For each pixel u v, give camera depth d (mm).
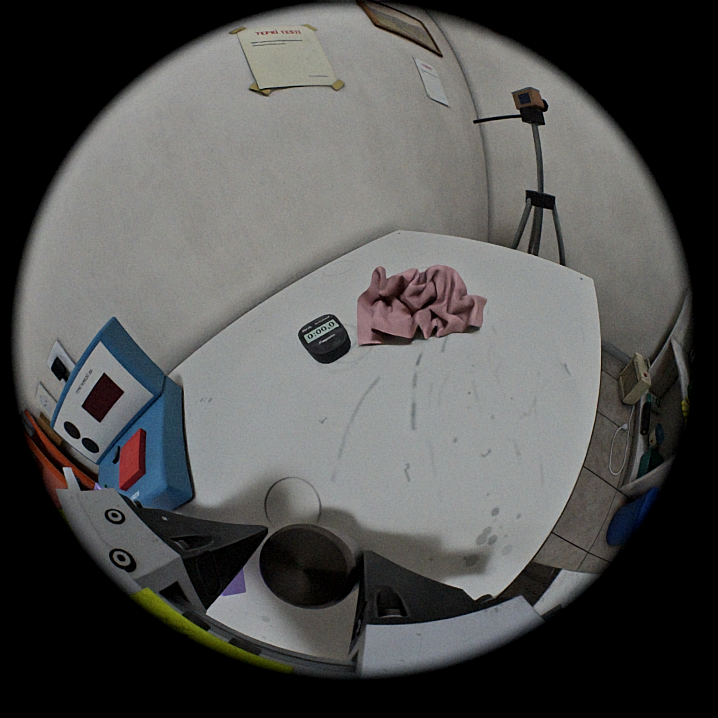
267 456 158
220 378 255
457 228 772
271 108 203
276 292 422
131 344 168
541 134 334
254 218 321
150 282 239
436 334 210
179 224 234
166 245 235
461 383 164
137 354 174
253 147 241
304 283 407
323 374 215
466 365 176
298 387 210
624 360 501
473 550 68
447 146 514
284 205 344
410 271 227
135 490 89
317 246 434
